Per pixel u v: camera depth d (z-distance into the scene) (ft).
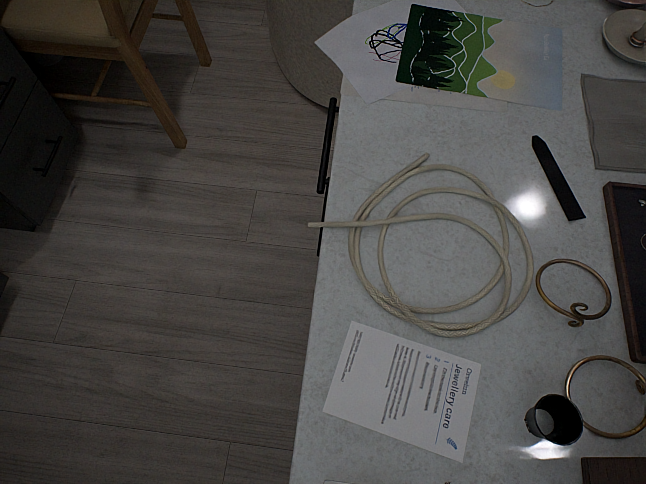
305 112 5.556
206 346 4.354
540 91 1.931
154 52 5.976
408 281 1.572
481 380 1.433
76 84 5.741
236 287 4.605
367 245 1.629
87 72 5.826
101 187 5.101
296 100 5.636
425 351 1.466
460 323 1.510
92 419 4.077
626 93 1.925
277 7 4.869
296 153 5.300
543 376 1.438
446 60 2.000
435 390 1.415
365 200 1.708
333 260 1.605
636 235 1.626
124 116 5.527
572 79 1.963
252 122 5.490
